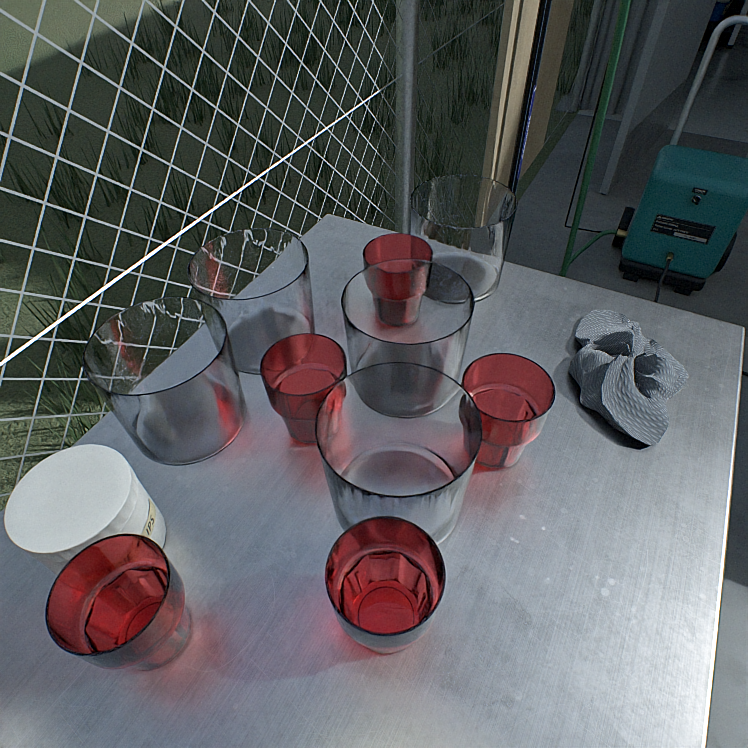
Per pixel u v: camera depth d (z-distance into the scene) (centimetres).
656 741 35.7
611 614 41.5
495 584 43.4
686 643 39.8
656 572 43.6
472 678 38.7
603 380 54.8
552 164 280.5
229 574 44.7
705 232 183.6
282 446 53.7
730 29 399.3
